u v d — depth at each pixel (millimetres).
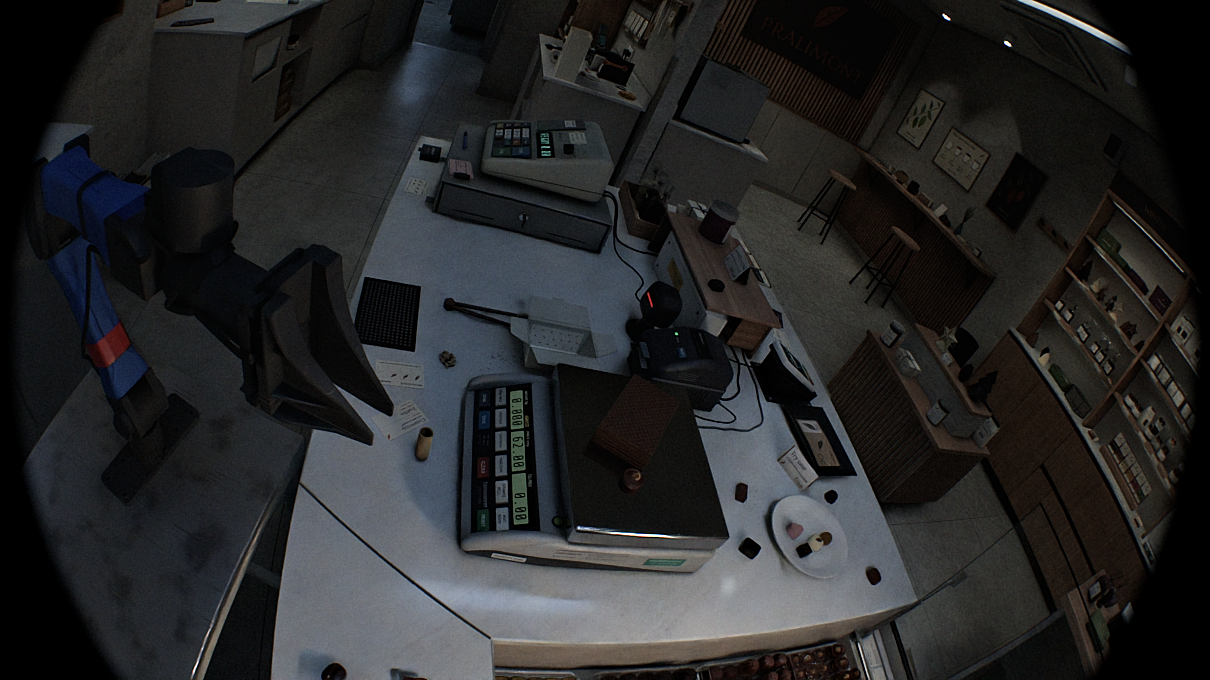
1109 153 2498
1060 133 3064
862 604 854
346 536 629
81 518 409
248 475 609
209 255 298
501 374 865
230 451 619
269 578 1058
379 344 898
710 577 803
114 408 451
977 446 2313
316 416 342
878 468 2480
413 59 5018
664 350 1037
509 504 707
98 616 340
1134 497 2015
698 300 1202
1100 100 2563
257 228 2250
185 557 477
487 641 602
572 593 702
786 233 4965
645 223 1550
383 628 558
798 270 4371
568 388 832
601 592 720
